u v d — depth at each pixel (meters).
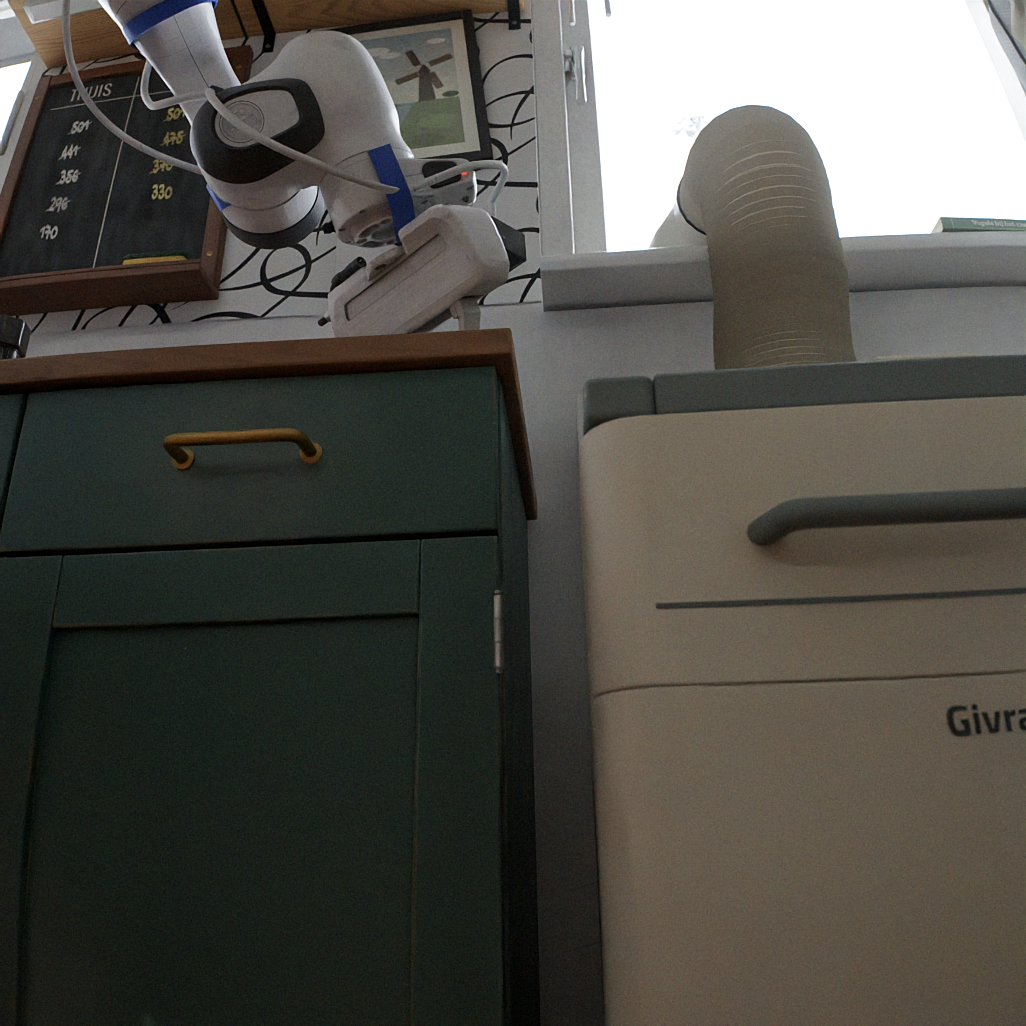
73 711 0.611
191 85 0.852
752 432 0.496
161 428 0.682
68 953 0.550
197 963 0.544
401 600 0.615
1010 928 0.391
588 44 1.419
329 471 0.657
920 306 1.078
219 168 0.743
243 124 0.709
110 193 1.259
